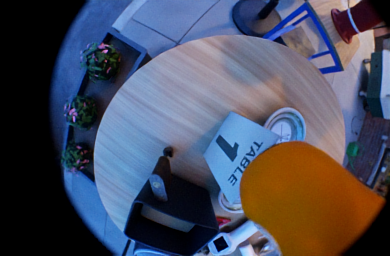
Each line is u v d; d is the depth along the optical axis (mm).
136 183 168
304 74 219
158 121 171
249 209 59
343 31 381
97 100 411
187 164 187
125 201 164
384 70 964
